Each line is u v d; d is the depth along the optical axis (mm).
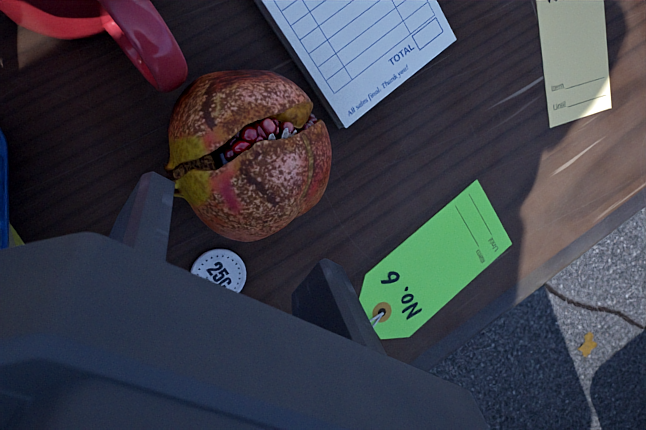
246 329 79
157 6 242
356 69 273
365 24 270
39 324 57
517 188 342
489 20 311
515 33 319
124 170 249
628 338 1549
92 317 62
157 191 126
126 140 247
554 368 1451
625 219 388
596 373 1524
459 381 1330
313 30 260
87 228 248
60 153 238
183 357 66
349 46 269
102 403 56
